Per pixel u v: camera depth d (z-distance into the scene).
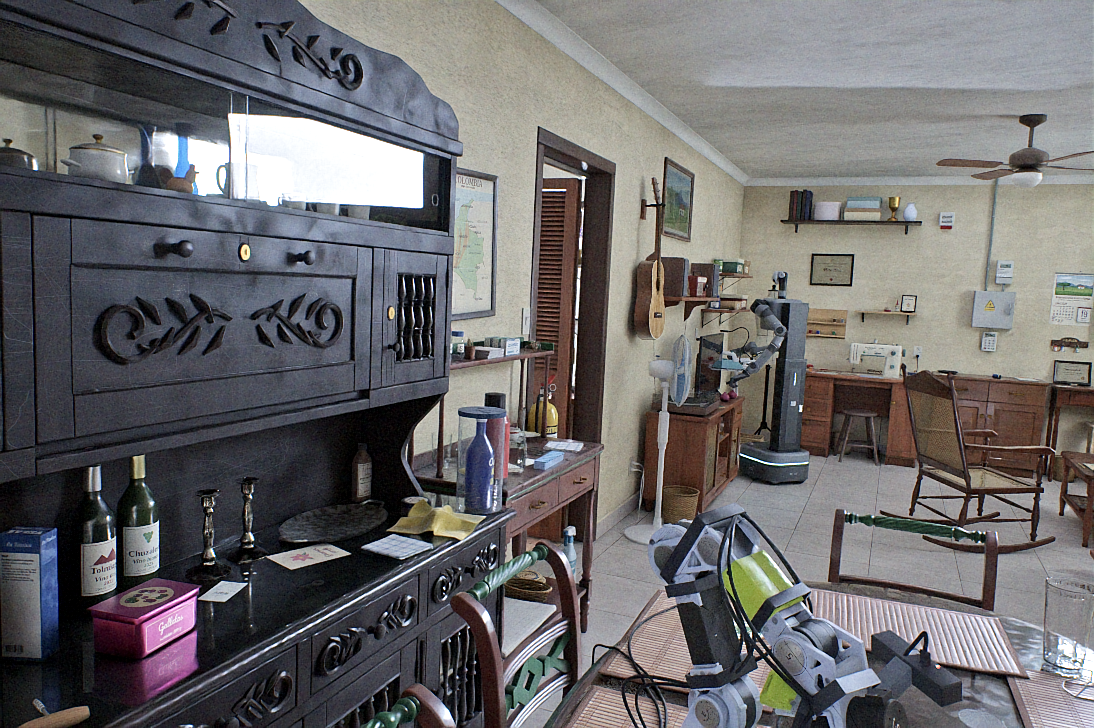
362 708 2.051
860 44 3.507
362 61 1.815
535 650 1.744
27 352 1.173
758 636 0.909
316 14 2.117
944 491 6.149
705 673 1.014
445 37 2.698
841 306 7.534
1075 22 3.115
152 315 1.367
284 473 2.118
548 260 4.395
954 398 4.543
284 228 1.633
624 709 1.298
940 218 7.102
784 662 0.927
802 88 4.296
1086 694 1.421
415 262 2.090
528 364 3.522
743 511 1.046
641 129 4.718
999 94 4.233
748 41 3.537
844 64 3.819
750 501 5.589
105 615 1.352
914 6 3.025
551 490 2.850
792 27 3.326
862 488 6.123
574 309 4.405
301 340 1.722
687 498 4.831
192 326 1.445
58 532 1.548
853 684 0.892
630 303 4.806
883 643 0.997
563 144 3.665
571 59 3.686
